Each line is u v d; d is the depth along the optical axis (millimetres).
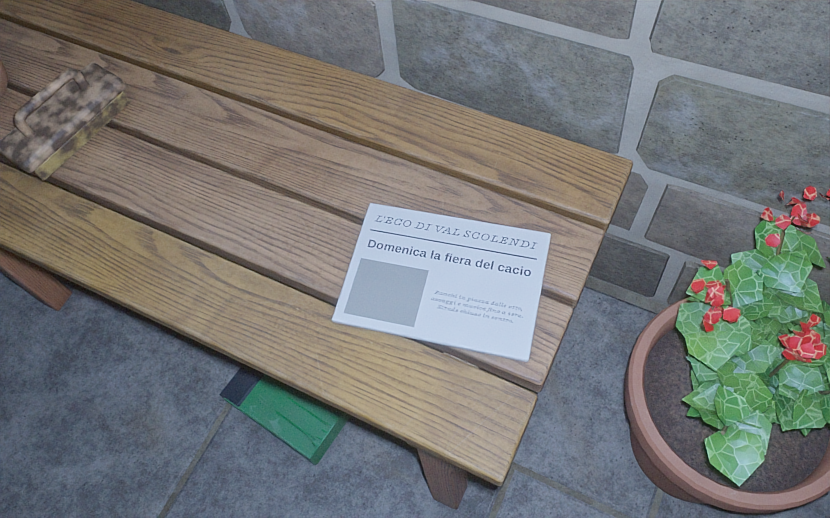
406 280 745
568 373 1152
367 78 897
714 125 801
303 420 1150
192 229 810
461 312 721
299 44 1041
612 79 818
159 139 883
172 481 1127
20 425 1197
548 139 825
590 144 932
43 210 843
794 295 772
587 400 1127
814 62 675
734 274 756
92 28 990
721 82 755
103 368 1234
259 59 930
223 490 1113
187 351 1234
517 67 870
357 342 723
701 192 916
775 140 777
